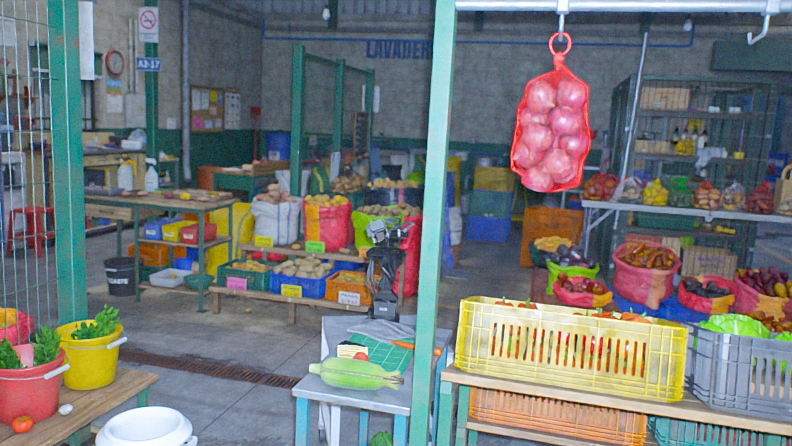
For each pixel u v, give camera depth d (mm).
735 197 4715
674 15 9663
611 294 4078
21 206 6164
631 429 1782
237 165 10977
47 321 4211
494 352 1629
